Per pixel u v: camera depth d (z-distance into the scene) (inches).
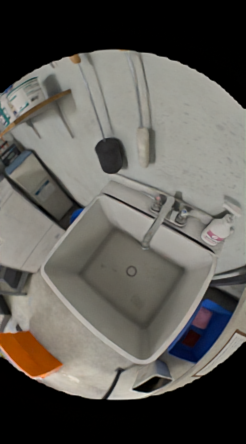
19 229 38.46
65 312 44.59
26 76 5.65
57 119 16.86
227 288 27.44
